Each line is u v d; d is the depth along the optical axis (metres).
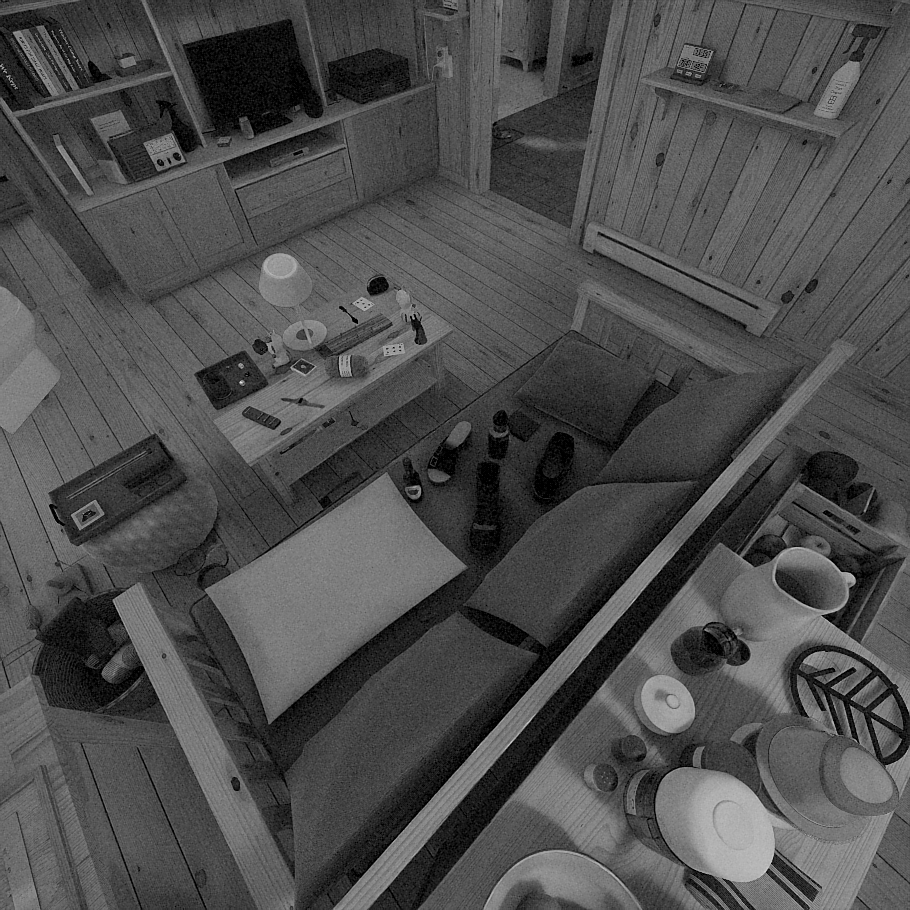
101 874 0.785
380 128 3.146
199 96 2.714
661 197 2.524
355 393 1.789
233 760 0.947
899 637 1.626
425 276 2.933
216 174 2.640
